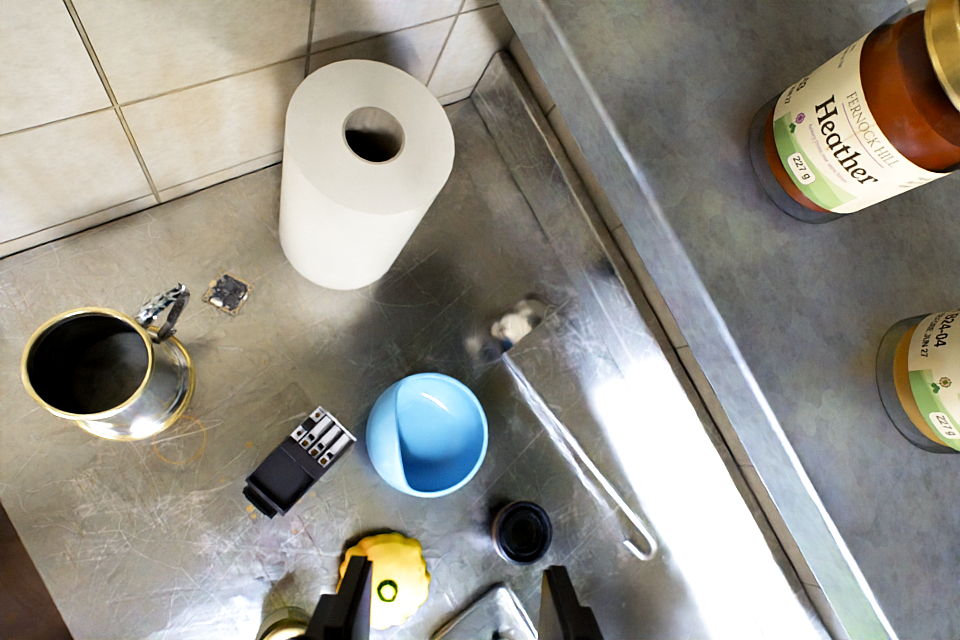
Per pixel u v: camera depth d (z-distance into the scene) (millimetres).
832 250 262
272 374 565
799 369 240
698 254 234
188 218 567
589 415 677
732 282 237
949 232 295
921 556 243
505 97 647
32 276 512
